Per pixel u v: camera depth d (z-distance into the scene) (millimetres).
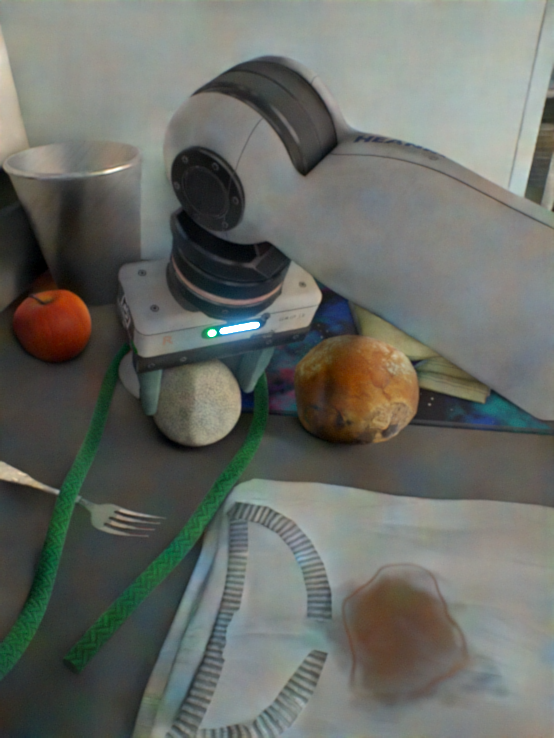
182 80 638
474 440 455
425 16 576
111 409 494
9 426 477
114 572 358
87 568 360
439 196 216
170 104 653
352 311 614
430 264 216
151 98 653
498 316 213
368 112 631
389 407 431
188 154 232
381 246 220
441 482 417
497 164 642
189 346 335
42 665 309
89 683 301
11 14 624
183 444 437
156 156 688
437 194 217
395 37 589
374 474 425
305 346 569
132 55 631
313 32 596
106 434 467
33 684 301
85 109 669
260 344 366
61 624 329
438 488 413
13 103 669
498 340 216
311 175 232
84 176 551
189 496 409
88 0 607
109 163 663
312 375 446
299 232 232
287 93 235
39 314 514
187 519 392
